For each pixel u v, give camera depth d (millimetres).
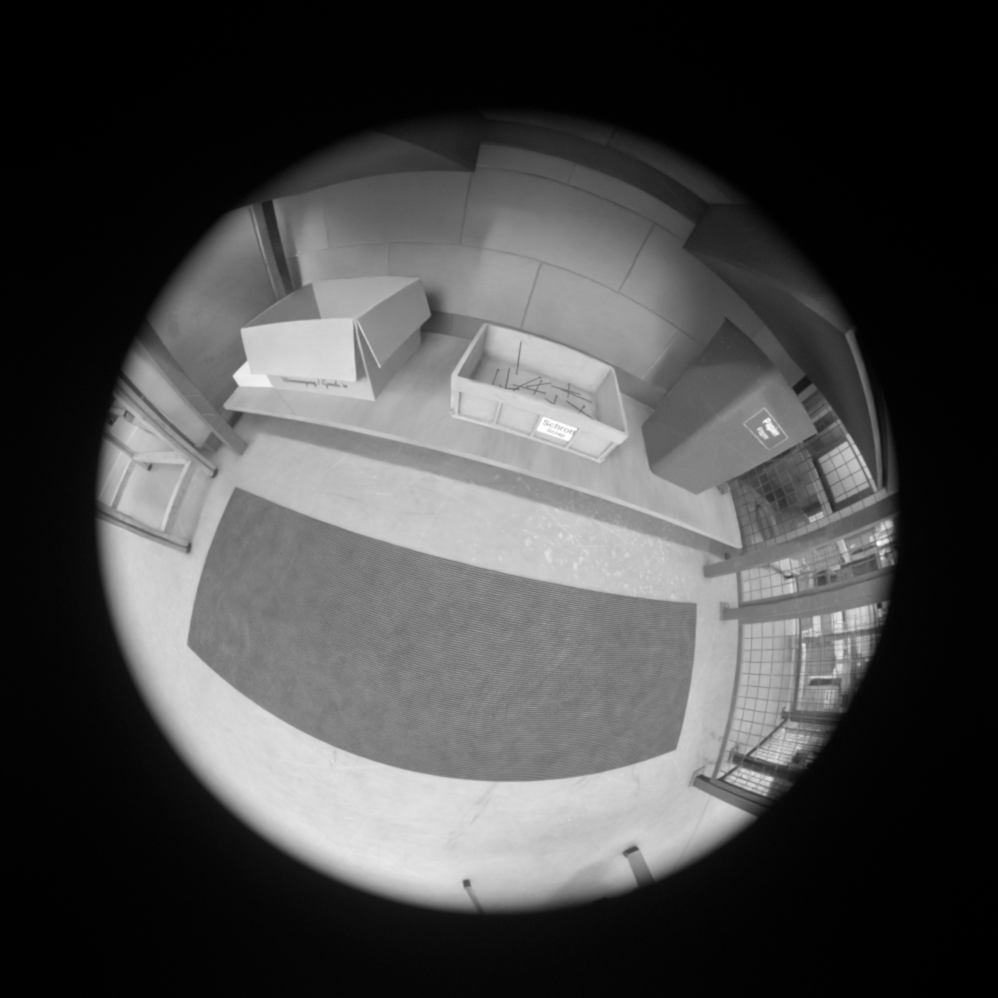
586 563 660
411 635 496
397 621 502
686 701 520
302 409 450
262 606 417
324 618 459
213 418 378
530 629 555
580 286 484
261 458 567
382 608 504
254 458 560
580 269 435
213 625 335
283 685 355
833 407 166
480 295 572
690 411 434
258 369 348
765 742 363
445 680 469
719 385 334
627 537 725
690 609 664
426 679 461
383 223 330
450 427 504
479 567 598
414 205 290
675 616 642
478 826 290
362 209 271
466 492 671
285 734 296
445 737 407
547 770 398
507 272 489
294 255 348
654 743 449
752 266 99
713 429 371
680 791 350
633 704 506
